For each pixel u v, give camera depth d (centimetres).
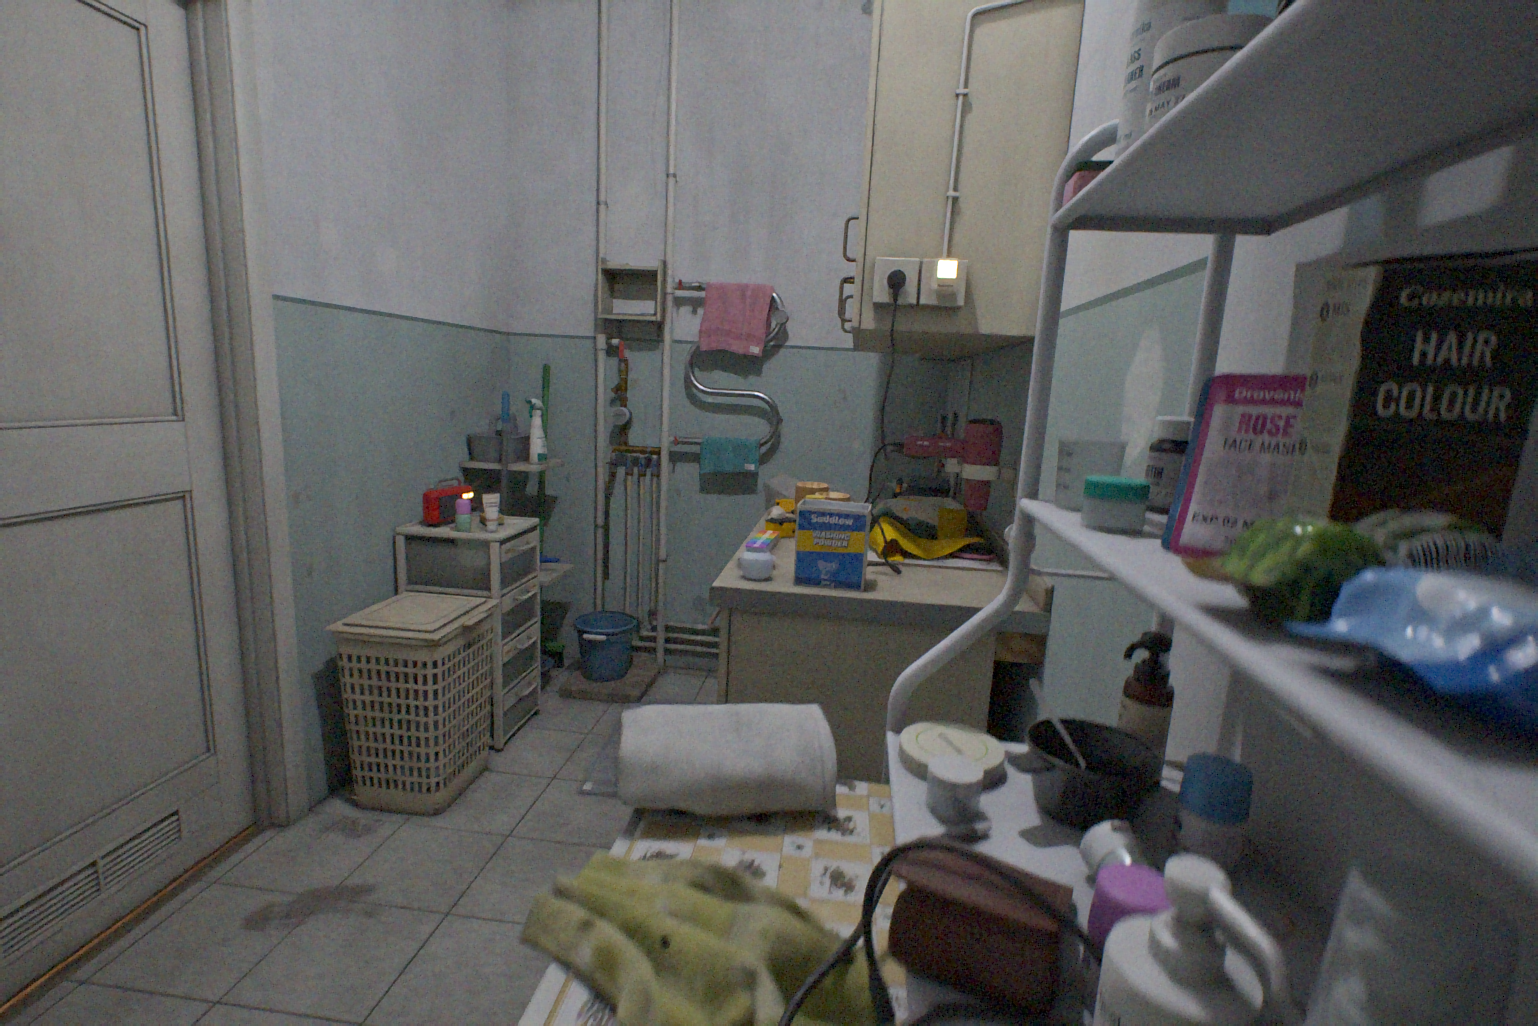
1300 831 56.0
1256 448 45.2
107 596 155.3
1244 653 29.3
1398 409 34.8
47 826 146.6
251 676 190.2
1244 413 46.3
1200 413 48.7
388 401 229.1
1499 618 22.4
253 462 180.7
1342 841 51.4
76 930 152.5
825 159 278.9
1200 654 73.4
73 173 142.8
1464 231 44.6
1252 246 69.0
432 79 240.0
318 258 195.7
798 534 133.4
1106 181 50.8
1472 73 34.3
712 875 54.4
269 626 188.3
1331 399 36.9
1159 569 42.5
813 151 278.9
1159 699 63.5
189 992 145.5
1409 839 45.5
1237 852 54.0
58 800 148.3
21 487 136.6
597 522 307.7
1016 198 139.2
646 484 309.5
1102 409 107.5
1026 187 138.7
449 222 255.5
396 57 221.4
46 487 140.8
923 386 289.4
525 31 283.2
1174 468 62.4
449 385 262.7
